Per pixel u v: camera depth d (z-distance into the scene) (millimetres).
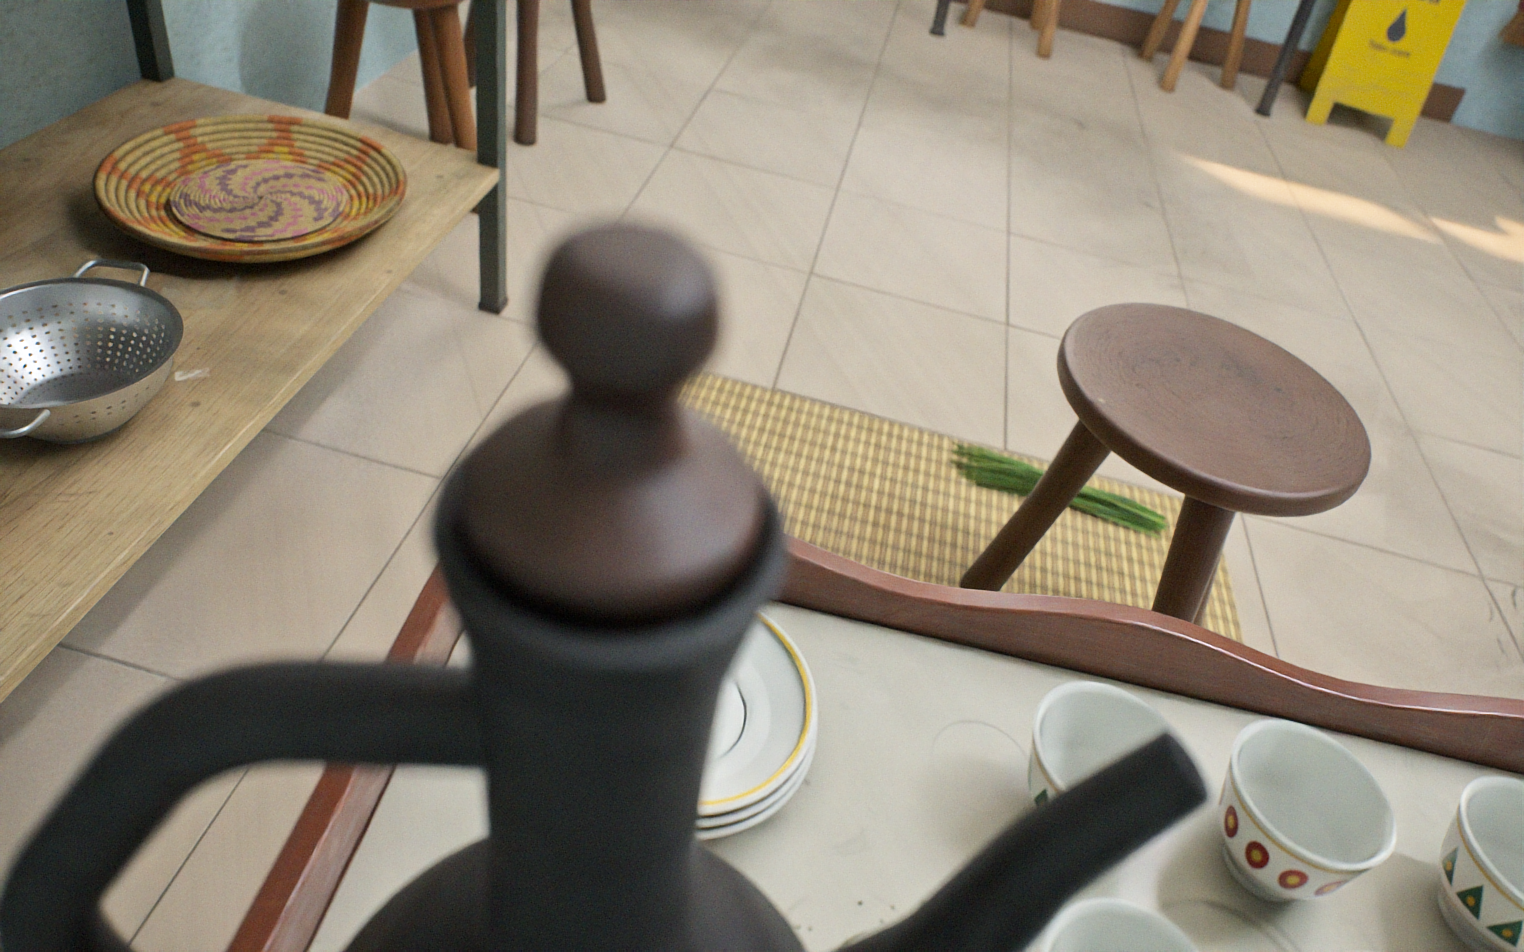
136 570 1038
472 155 1372
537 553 131
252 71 1636
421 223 1221
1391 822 404
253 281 1078
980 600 495
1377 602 1321
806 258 1753
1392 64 2692
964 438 1441
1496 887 395
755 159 2017
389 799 395
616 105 2103
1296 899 427
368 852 378
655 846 168
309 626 1022
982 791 442
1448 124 3004
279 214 1154
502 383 1362
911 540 1255
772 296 1641
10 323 886
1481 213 2479
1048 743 437
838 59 2537
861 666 484
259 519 1116
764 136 2109
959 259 1843
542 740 148
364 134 1367
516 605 167
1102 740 441
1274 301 1934
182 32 1463
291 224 1143
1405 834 462
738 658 149
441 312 1460
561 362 123
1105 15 3031
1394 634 1280
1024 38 2936
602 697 136
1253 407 956
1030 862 217
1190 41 2728
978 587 1181
